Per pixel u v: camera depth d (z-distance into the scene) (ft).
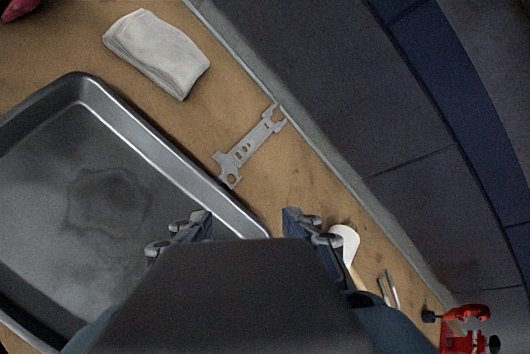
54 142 0.812
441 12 1.006
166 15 1.302
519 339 2.223
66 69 0.911
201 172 1.000
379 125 1.472
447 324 2.251
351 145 1.634
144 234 0.913
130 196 0.923
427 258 2.016
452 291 2.156
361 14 1.146
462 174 1.444
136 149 0.981
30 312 0.631
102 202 0.857
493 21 0.935
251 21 1.372
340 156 1.722
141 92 1.087
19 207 0.697
